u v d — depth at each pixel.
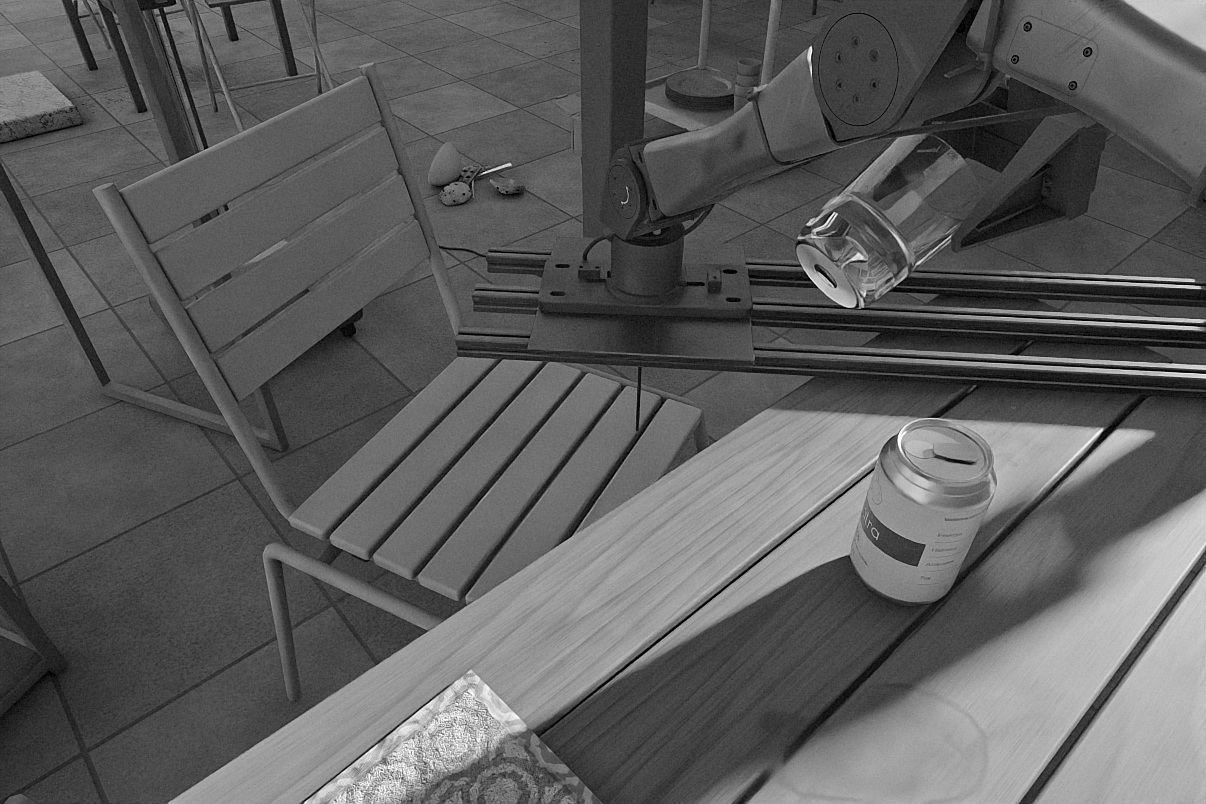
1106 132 0.505
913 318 0.736
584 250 0.753
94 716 1.256
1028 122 0.554
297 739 0.455
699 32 3.859
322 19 3.968
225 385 0.891
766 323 0.752
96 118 3.023
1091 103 0.329
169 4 1.611
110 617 1.391
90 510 1.573
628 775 0.441
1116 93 0.319
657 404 1.139
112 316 2.063
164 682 1.300
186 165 0.827
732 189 0.589
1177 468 0.621
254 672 1.315
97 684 1.297
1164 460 0.627
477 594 0.890
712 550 0.558
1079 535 0.570
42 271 1.618
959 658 0.496
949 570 0.494
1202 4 0.321
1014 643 0.504
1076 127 0.495
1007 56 0.352
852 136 0.441
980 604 0.526
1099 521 0.580
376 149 1.044
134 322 2.044
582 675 0.486
